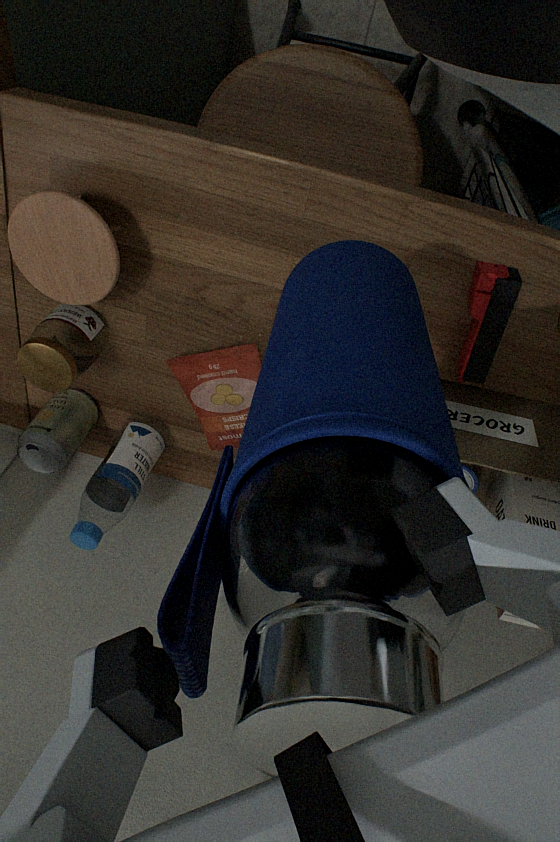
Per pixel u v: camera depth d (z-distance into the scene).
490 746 0.058
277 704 0.095
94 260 0.540
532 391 0.610
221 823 0.063
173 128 0.518
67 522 0.740
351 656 0.098
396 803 0.057
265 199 0.535
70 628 0.636
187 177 0.535
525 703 0.061
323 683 0.095
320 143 0.723
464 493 0.104
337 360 0.161
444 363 0.610
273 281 0.588
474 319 0.558
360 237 0.540
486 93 1.182
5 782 0.509
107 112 0.522
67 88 0.633
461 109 1.203
